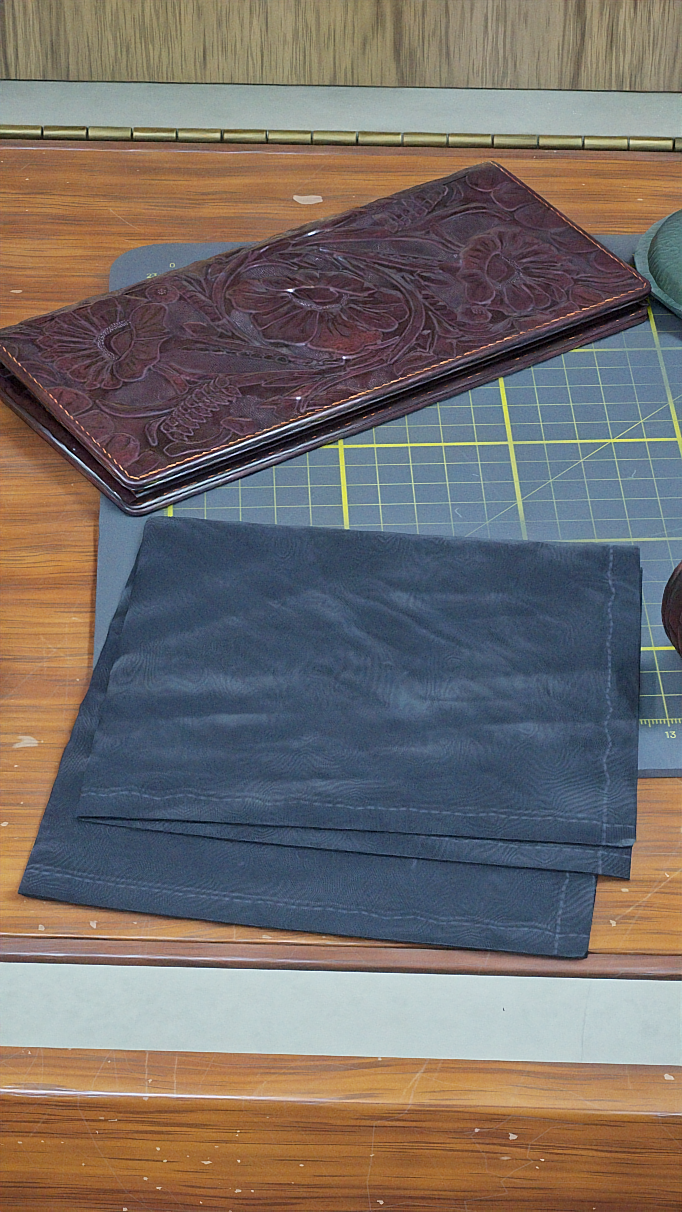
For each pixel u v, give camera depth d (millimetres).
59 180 1018
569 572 823
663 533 848
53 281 965
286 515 855
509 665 793
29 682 800
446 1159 663
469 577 823
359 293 921
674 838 750
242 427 868
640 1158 661
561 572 823
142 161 1028
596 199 1008
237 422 869
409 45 1061
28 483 874
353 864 739
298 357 895
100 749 765
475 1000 704
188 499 861
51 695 795
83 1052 666
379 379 889
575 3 1049
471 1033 696
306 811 749
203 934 722
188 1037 694
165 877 735
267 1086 657
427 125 1049
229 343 899
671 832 752
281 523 852
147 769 759
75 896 729
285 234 945
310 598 816
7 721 787
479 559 827
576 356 923
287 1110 657
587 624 807
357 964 715
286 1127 659
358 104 1062
